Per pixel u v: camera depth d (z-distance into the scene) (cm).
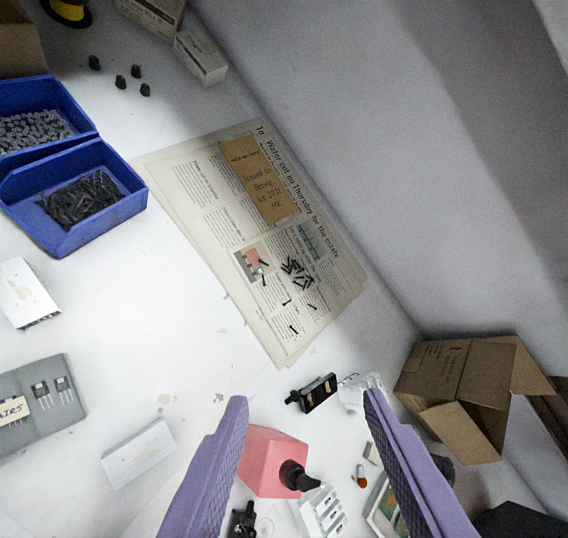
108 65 53.9
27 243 41.4
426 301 78.3
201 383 49.8
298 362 61.4
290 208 69.6
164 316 49.1
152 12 57.1
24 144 42.2
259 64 66.5
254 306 58.3
